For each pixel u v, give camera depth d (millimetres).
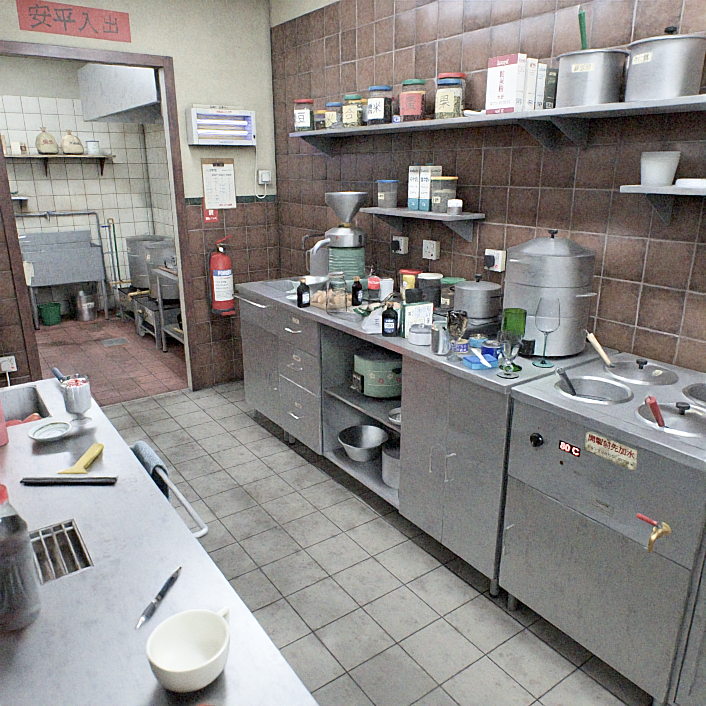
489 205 2529
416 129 2682
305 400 2956
